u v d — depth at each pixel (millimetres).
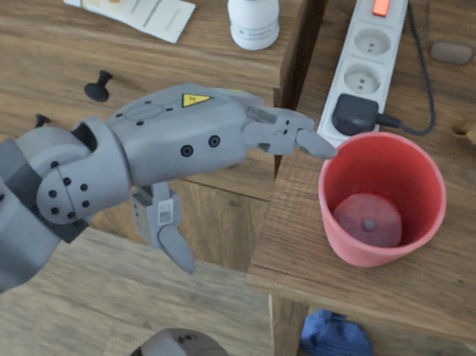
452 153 546
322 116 576
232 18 471
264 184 745
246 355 1197
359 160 479
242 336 1217
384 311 481
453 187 529
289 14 513
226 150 335
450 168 539
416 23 626
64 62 608
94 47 539
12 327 1256
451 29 619
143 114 337
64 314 1265
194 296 1267
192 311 1251
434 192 440
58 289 1294
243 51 497
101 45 532
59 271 1315
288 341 891
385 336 1191
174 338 547
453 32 617
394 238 503
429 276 491
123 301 1272
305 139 375
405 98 579
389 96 582
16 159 295
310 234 519
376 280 494
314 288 496
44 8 544
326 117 527
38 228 300
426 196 455
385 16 575
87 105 691
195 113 332
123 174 313
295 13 513
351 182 506
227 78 542
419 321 474
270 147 359
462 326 467
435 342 1174
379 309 482
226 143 333
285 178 547
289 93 649
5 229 283
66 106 713
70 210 301
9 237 285
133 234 1205
